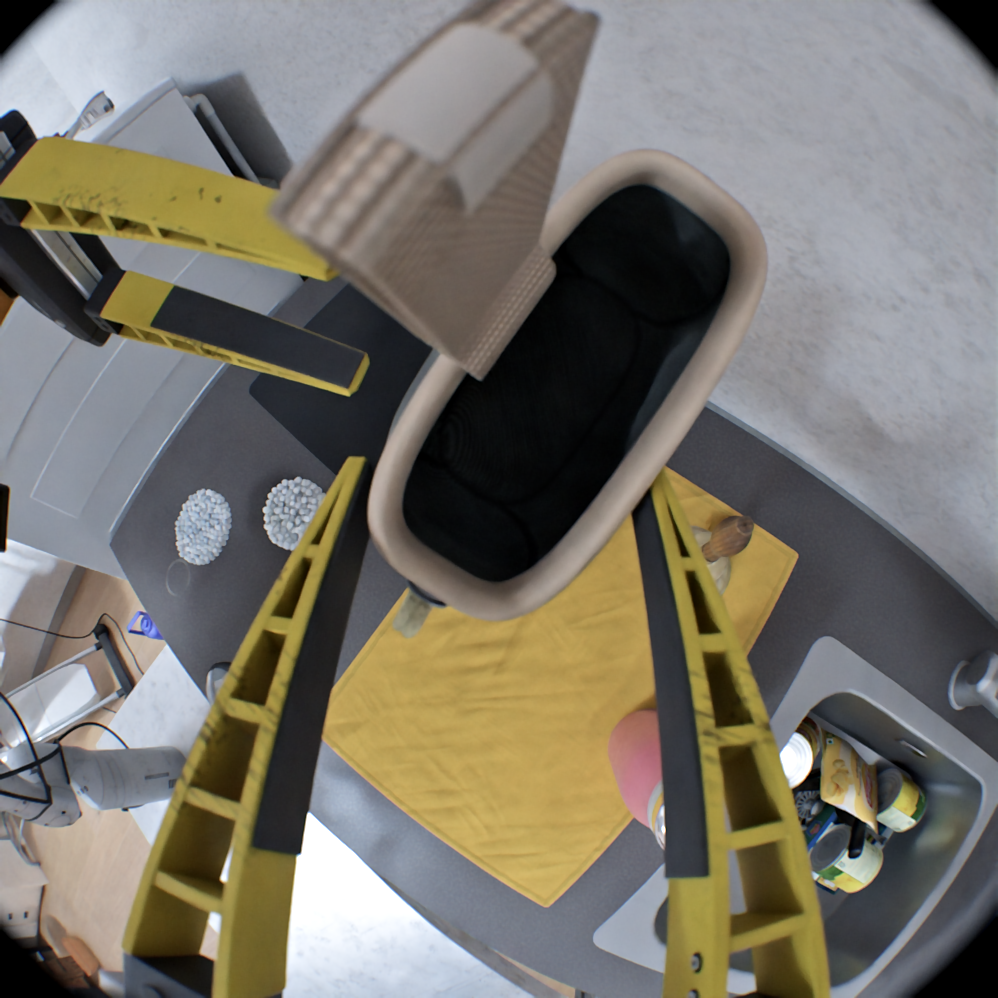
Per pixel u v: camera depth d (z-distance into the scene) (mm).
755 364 375
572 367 176
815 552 401
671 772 60
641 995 259
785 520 418
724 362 80
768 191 223
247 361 130
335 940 429
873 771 416
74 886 1056
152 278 124
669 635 71
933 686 317
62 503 472
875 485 367
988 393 188
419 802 385
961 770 269
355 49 278
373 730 417
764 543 415
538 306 170
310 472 526
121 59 355
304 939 431
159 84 276
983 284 140
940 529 323
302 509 435
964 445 238
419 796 388
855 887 304
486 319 74
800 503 421
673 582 74
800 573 398
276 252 71
